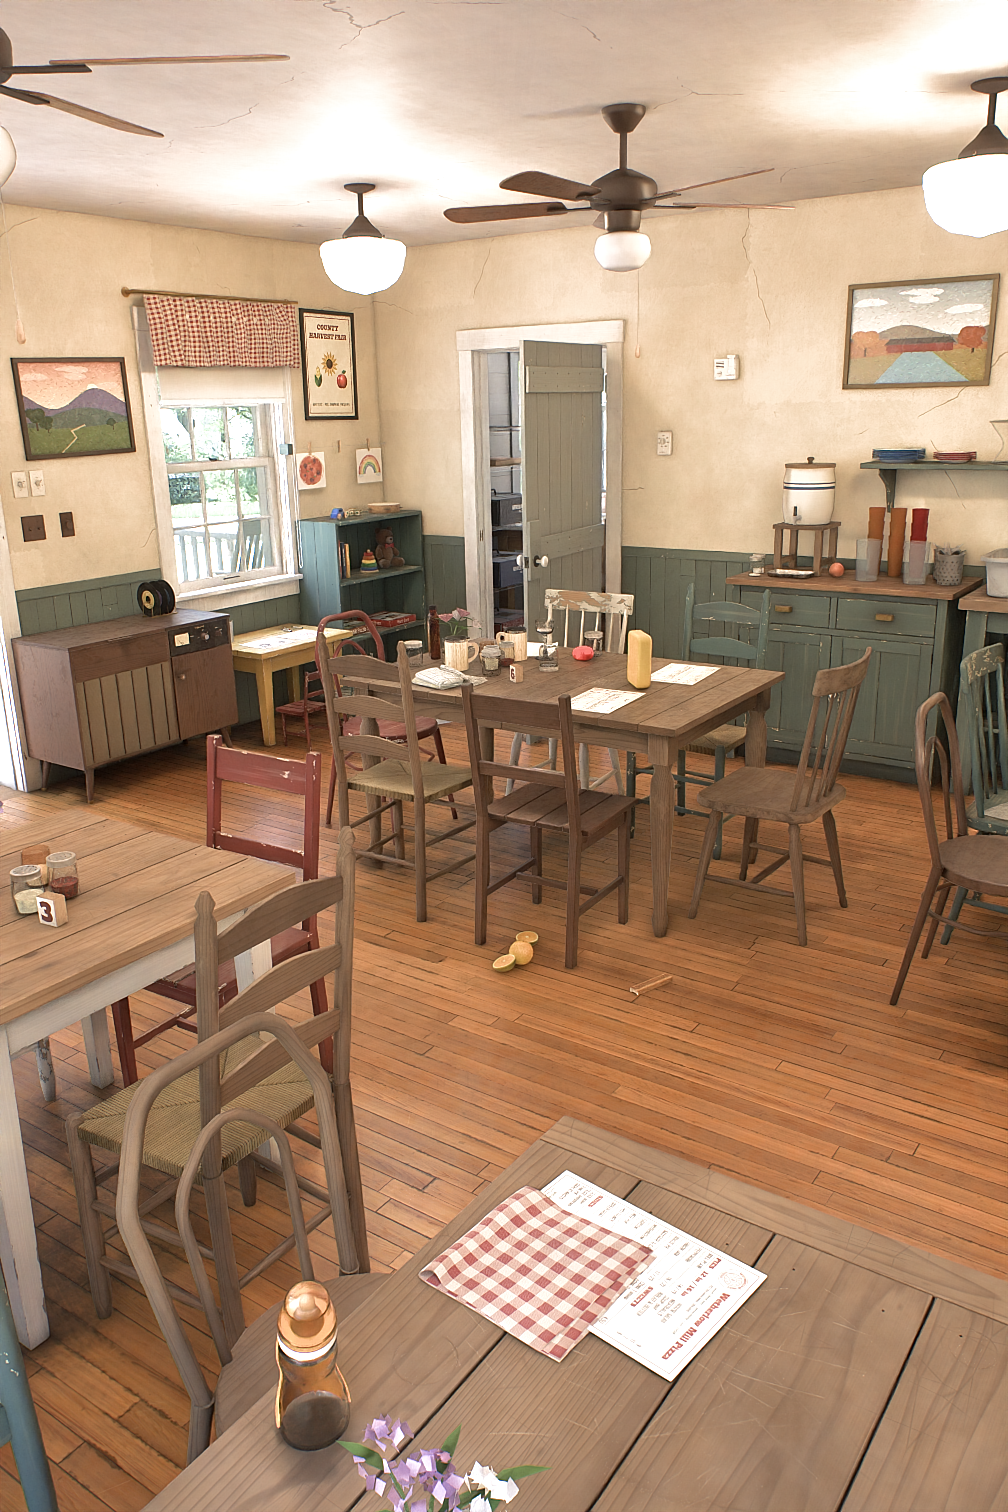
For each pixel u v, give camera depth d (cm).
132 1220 148.4
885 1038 324.6
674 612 634.9
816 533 546.3
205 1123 197.3
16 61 299.0
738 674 426.6
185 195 492.8
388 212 549.2
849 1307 130.2
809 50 306.1
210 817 310.0
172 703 561.7
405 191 495.8
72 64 206.3
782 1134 283.6
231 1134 213.8
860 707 534.3
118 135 382.2
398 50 297.5
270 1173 273.7
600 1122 290.0
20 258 510.7
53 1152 283.4
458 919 405.7
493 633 725.5
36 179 451.3
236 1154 209.8
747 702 419.1
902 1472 110.2
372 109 356.4
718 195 524.4
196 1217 259.4
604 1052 321.0
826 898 415.4
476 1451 113.5
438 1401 119.2
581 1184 151.1
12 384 516.6
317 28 278.6
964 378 520.6
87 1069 318.8
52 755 537.6
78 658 514.2
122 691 536.6
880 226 525.1
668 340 596.7
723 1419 116.3
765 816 375.3
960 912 401.7
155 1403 211.2
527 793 395.3
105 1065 308.9
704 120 381.0
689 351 591.8
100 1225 225.8
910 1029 328.8
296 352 639.6
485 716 358.0
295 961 206.4
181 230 577.3
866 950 376.0
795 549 575.0
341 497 700.0
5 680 536.7
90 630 547.7
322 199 510.2
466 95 342.8
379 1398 119.7
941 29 290.9
